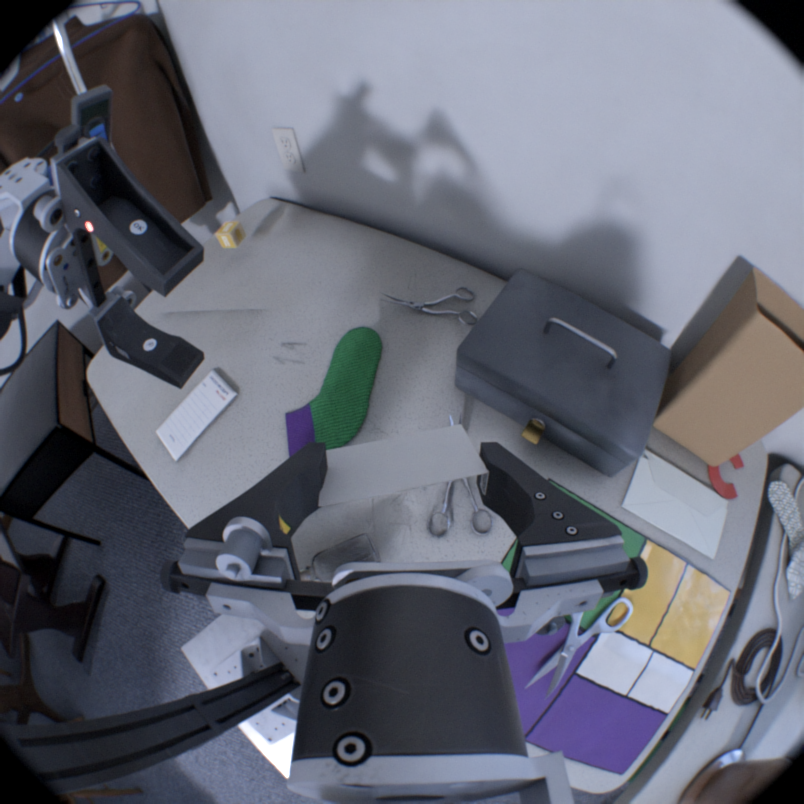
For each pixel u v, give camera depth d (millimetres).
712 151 227
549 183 415
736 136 189
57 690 783
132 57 365
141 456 498
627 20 160
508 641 99
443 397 502
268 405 518
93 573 1090
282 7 309
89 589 1019
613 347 419
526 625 96
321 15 314
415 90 393
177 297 652
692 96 191
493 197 492
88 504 1234
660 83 205
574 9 183
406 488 169
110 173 103
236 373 549
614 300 501
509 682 70
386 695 58
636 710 287
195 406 520
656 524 393
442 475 174
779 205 204
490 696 61
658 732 262
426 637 72
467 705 57
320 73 427
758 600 313
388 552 418
